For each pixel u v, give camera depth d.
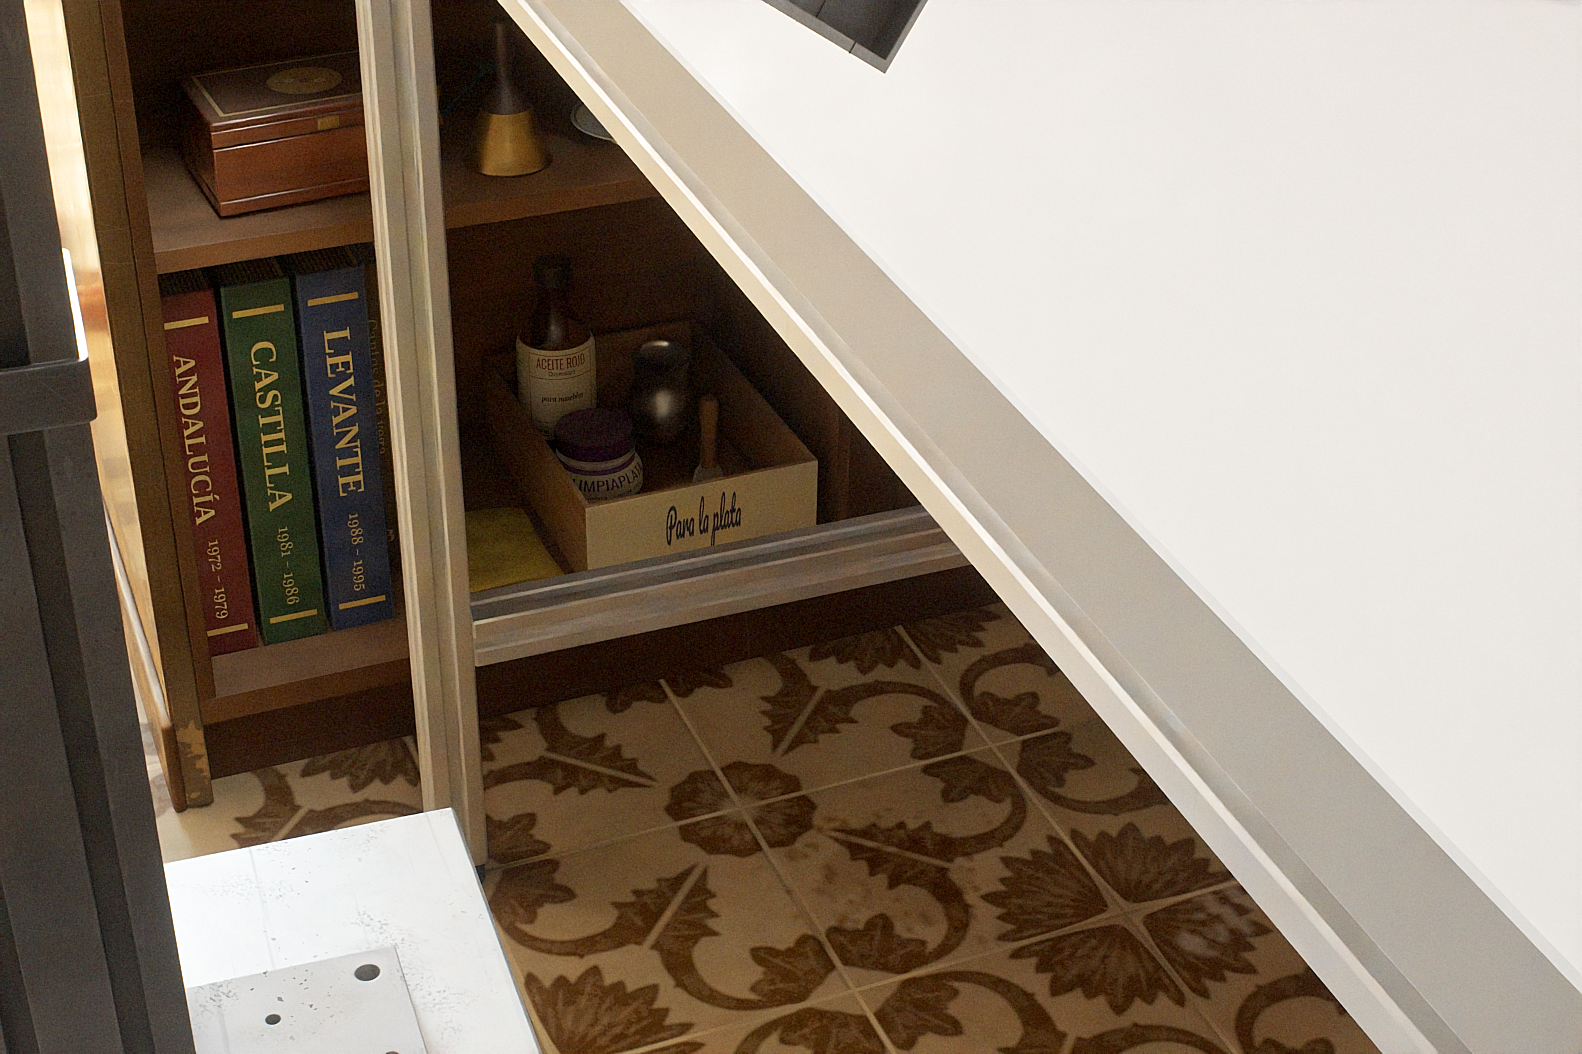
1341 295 0.579
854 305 0.613
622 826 1.622
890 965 1.506
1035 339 0.556
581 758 1.687
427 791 1.532
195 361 1.514
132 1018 0.638
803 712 1.740
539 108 1.646
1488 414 0.528
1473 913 0.393
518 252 1.859
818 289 0.636
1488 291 0.583
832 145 0.656
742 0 0.759
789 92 0.690
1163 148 0.658
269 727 1.654
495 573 1.714
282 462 1.576
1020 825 1.630
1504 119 0.683
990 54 0.720
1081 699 1.760
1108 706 0.536
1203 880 1.583
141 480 1.486
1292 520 0.487
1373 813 0.417
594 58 0.801
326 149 1.481
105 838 0.605
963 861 1.596
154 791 1.645
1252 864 0.484
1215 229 0.612
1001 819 1.636
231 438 1.553
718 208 0.753
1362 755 0.419
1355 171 0.647
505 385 1.825
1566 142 0.669
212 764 1.651
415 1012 0.786
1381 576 0.469
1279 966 1.510
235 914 0.840
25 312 0.515
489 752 1.692
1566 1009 0.372
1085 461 0.507
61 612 0.566
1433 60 0.724
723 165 0.693
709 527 1.724
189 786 1.620
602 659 1.741
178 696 1.579
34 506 0.549
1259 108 0.686
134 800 0.591
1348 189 0.636
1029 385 0.536
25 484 0.546
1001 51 0.723
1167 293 0.578
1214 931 1.539
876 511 1.737
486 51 1.742
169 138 1.591
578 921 1.537
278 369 1.540
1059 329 0.560
